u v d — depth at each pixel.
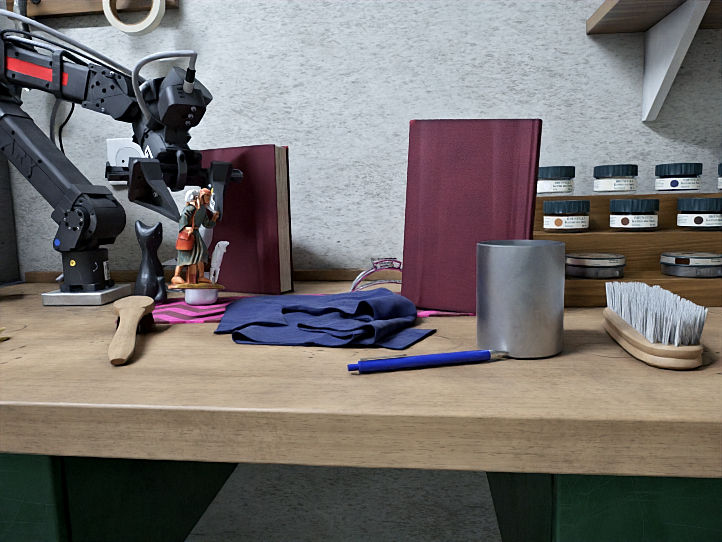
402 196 0.918
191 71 0.609
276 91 0.920
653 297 0.478
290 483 1.009
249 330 0.539
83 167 0.976
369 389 0.383
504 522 0.604
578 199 0.789
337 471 0.995
